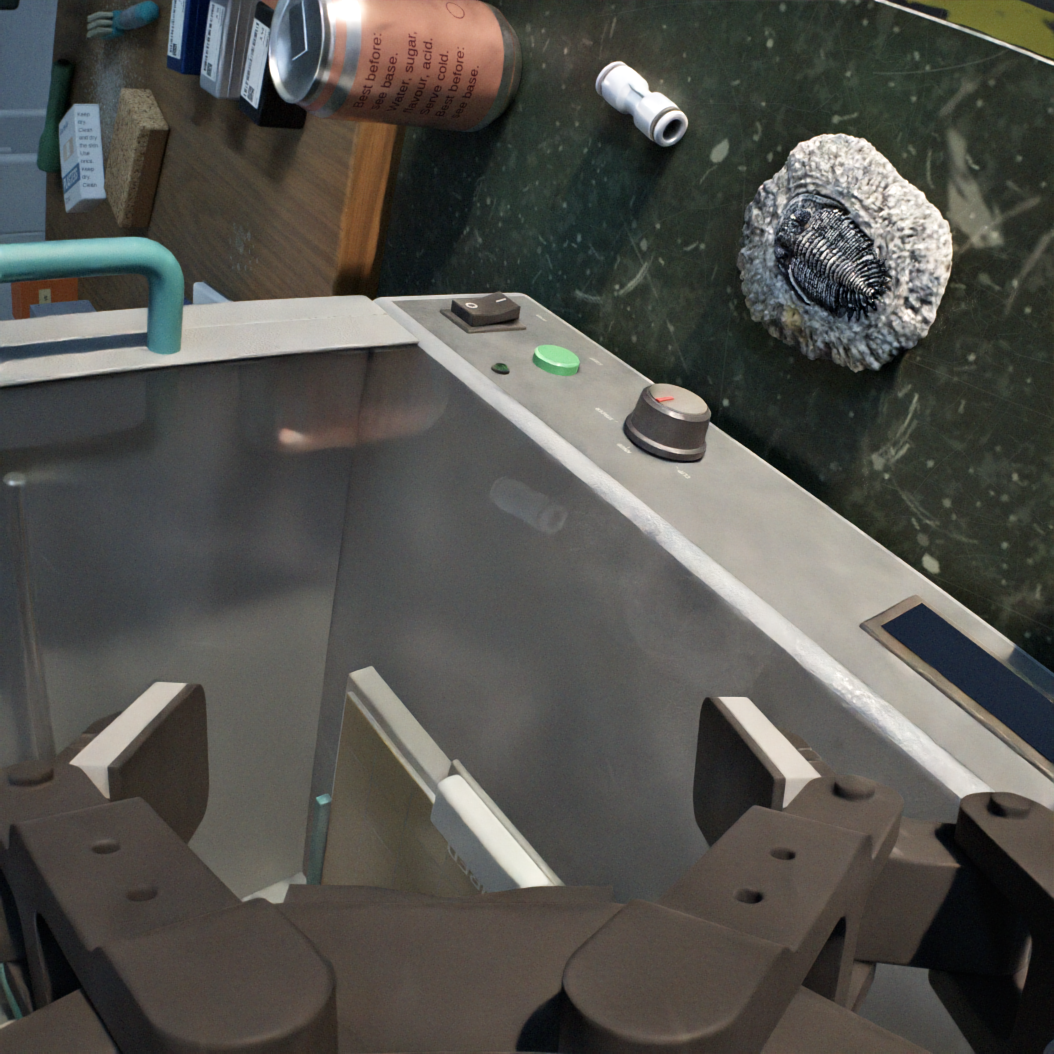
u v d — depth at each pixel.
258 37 0.512
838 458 0.363
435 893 0.338
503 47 0.417
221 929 0.058
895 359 0.336
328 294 0.577
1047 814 0.104
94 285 0.940
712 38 0.356
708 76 0.363
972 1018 0.097
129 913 0.062
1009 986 0.101
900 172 0.316
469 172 0.483
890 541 0.355
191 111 0.676
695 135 0.375
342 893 0.082
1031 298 0.294
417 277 0.537
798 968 0.067
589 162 0.420
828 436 0.364
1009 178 0.289
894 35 0.303
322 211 0.562
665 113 0.366
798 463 0.377
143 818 0.077
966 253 0.306
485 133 0.467
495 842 0.283
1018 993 0.100
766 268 0.346
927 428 0.333
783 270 0.341
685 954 0.060
